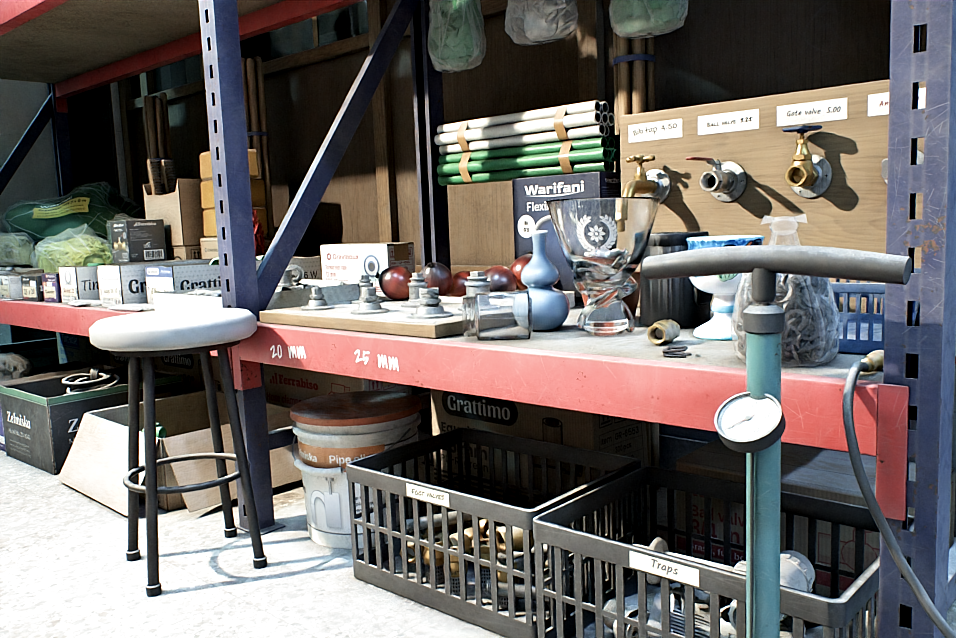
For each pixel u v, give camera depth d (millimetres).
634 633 1108
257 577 1419
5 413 2261
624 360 996
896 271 692
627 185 1434
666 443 1847
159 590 1365
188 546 1572
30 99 3424
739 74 1704
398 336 1293
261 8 2321
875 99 1238
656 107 1841
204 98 3101
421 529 1409
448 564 1238
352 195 2586
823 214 1309
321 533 1548
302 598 1331
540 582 1089
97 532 1666
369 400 1624
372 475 1329
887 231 777
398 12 1847
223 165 1539
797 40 1618
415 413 1585
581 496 1170
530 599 1137
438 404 1801
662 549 1120
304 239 2782
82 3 2199
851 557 1217
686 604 942
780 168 1347
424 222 1987
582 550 1033
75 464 1973
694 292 1240
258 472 1623
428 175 1938
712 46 1736
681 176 1468
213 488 1771
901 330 779
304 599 1327
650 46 1667
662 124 1480
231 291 1572
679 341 1128
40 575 1464
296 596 1339
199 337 1330
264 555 1467
